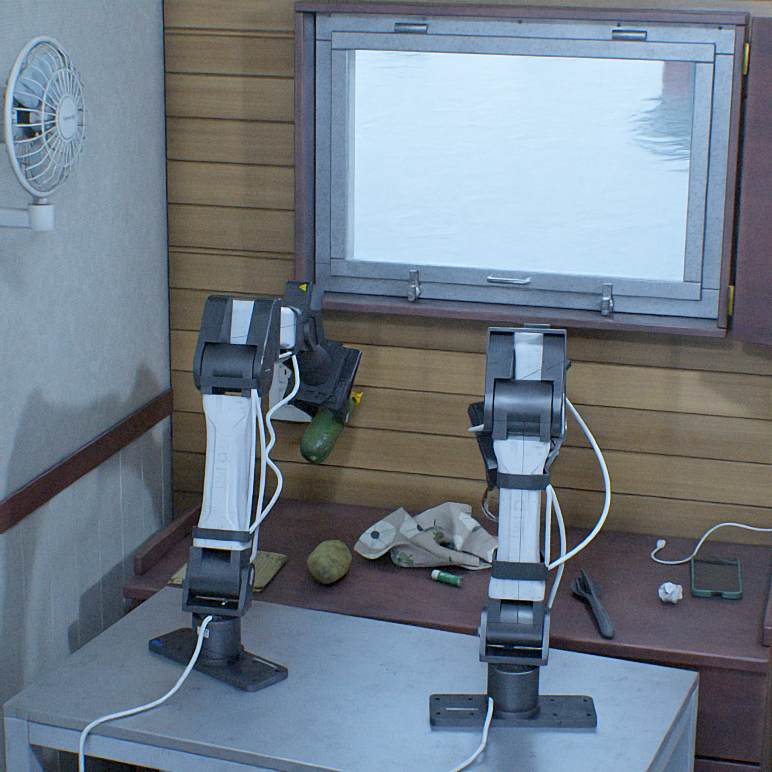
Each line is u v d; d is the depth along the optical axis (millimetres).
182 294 2922
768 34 2492
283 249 2857
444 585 2590
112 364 2731
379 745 2076
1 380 2378
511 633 2121
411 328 2834
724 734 2405
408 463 2894
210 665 2258
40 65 2089
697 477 2774
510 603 2129
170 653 2300
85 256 2604
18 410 2434
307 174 2768
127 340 2780
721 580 2595
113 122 2662
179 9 2802
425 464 2886
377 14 2713
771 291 2570
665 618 2482
